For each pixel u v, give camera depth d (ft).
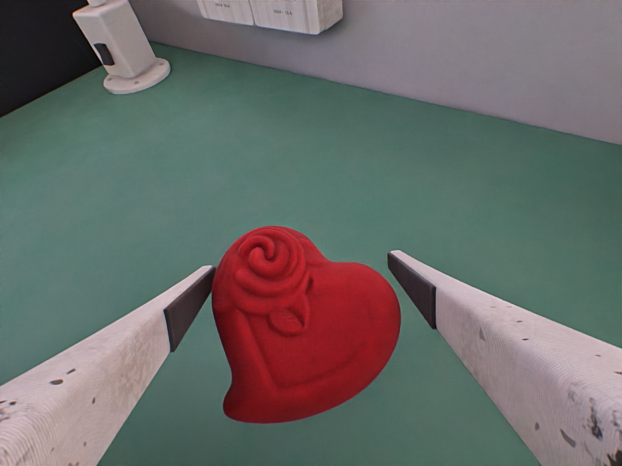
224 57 1.593
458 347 0.214
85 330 0.689
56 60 1.549
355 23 1.087
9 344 0.691
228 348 0.292
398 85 1.151
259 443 0.519
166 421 0.557
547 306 0.595
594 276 0.619
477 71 0.969
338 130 1.019
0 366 0.662
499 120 0.948
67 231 0.889
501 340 0.165
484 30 0.888
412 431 0.503
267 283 0.289
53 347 0.673
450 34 0.943
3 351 0.682
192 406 0.567
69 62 1.591
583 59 0.808
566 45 0.809
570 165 0.803
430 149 0.907
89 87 1.469
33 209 0.968
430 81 1.073
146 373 0.209
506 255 0.671
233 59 1.565
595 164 0.794
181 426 0.549
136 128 1.187
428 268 0.289
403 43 1.040
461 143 0.906
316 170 0.914
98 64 1.692
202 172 0.975
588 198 0.734
